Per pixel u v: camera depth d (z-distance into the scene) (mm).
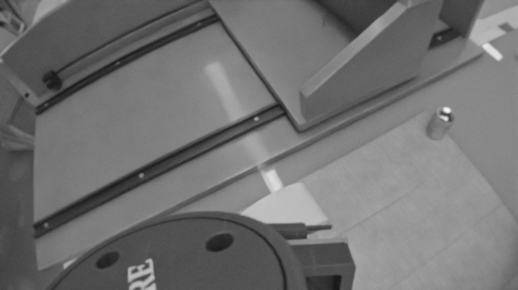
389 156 410
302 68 461
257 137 443
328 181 406
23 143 1689
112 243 68
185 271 54
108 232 399
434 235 344
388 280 328
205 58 552
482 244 324
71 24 517
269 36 514
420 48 386
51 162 487
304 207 250
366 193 389
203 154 442
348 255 146
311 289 151
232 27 545
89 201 427
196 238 64
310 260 145
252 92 489
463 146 402
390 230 358
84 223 412
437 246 336
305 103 376
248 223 65
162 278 53
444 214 355
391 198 379
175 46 589
